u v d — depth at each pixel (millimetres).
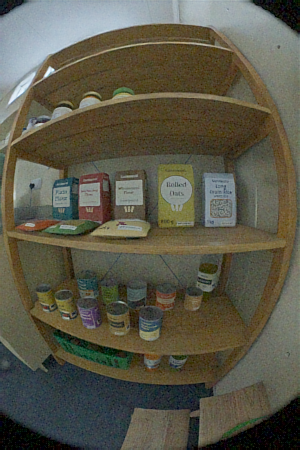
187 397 222
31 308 390
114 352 497
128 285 524
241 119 250
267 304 209
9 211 363
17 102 841
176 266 641
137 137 439
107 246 274
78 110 268
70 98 480
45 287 443
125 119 323
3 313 280
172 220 463
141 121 337
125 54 261
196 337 313
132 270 688
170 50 233
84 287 544
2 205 344
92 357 402
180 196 454
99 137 421
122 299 569
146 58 284
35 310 392
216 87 385
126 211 495
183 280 642
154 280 670
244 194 478
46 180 758
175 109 271
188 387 291
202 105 238
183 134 401
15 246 383
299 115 108
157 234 360
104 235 289
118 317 343
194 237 310
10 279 372
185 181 448
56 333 452
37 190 780
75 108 566
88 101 315
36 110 619
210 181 439
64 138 389
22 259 458
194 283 632
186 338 318
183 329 363
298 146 152
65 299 390
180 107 260
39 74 308
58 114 330
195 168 596
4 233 350
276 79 110
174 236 330
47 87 350
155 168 632
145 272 676
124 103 252
